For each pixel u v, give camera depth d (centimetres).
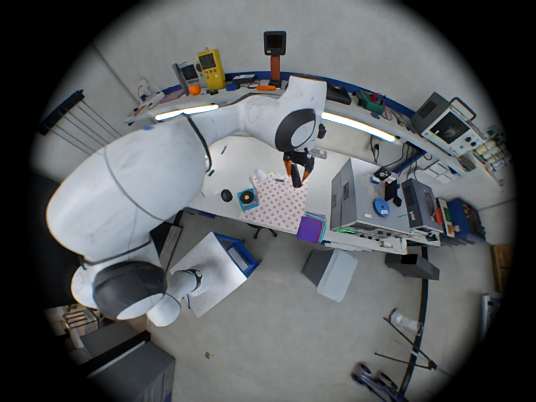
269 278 127.3
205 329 104.3
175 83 47.7
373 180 42.4
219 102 41.1
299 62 35.4
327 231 62.0
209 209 68.5
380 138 57.3
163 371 60.9
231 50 32.9
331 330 101.1
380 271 120.9
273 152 82.7
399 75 23.9
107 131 43.1
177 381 69.4
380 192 42.3
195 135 11.8
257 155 82.1
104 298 5.6
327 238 60.7
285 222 64.5
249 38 27.8
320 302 114.8
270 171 76.5
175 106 40.2
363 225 39.7
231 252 108.6
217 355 91.8
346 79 36.3
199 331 102.8
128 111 53.0
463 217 49.6
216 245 65.4
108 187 5.2
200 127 14.3
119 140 5.7
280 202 68.5
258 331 105.1
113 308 5.9
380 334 90.0
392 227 36.8
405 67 19.9
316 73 38.3
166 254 125.5
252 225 93.2
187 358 86.5
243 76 39.9
